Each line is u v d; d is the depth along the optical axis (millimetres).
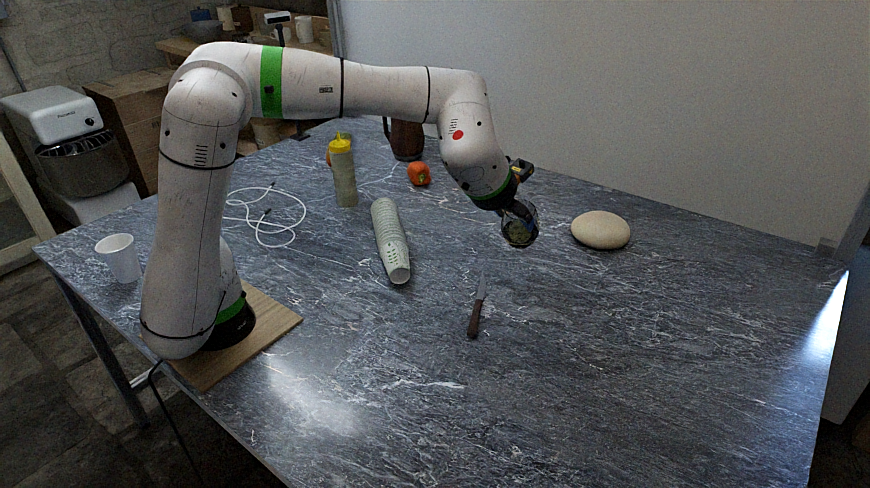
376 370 1086
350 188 1616
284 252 1454
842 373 1763
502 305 1241
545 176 1780
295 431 970
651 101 1487
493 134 910
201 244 818
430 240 1480
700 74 1376
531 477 880
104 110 3188
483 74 1802
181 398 2107
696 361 1078
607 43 1489
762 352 1093
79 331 2457
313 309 1252
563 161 1762
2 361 2309
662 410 982
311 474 897
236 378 1081
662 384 1032
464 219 1567
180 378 1086
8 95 3055
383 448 934
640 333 1150
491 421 974
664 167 1553
